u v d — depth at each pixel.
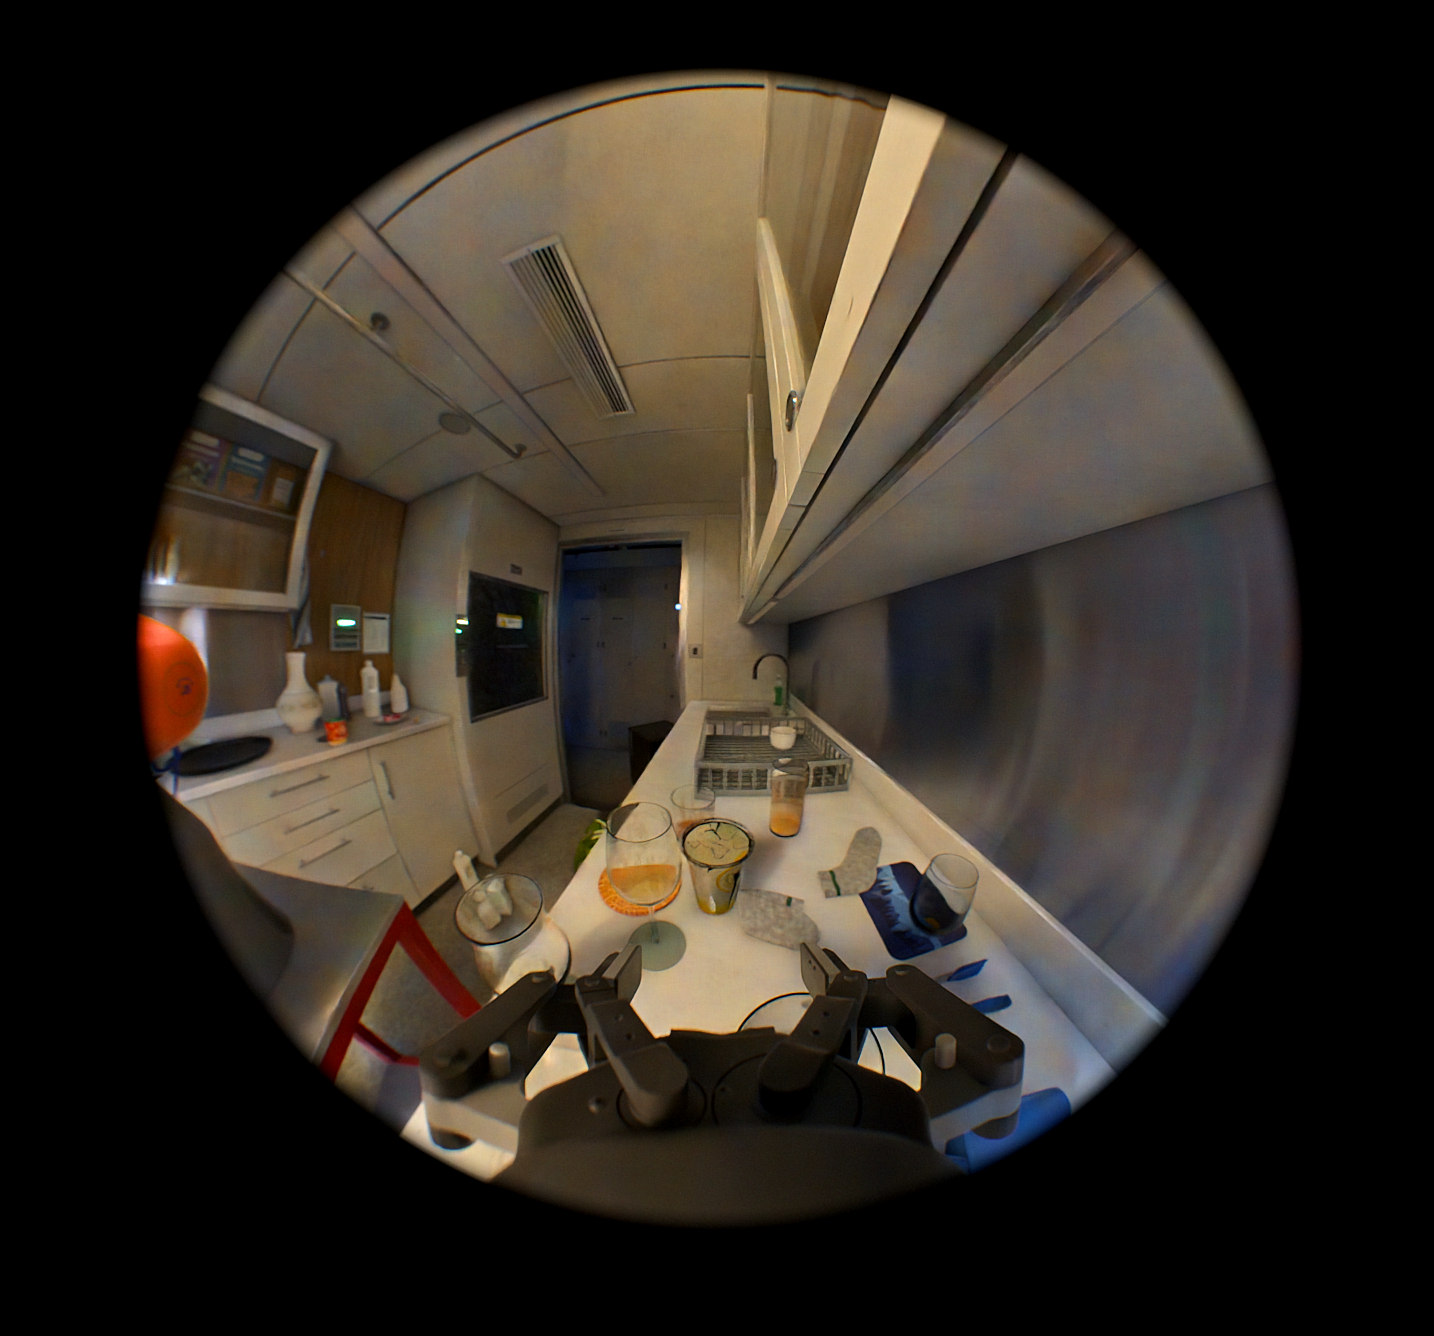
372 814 0.468
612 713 2.870
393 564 0.893
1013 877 0.166
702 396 0.686
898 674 0.508
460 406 0.470
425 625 0.924
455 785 0.901
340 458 0.406
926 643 0.418
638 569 2.814
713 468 1.121
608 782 2.140
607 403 0.673
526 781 1.342
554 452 0.881
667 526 1.644
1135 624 0.087
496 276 0.181
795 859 0.377
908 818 0.399
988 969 0.112
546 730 1.604
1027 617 0.213
